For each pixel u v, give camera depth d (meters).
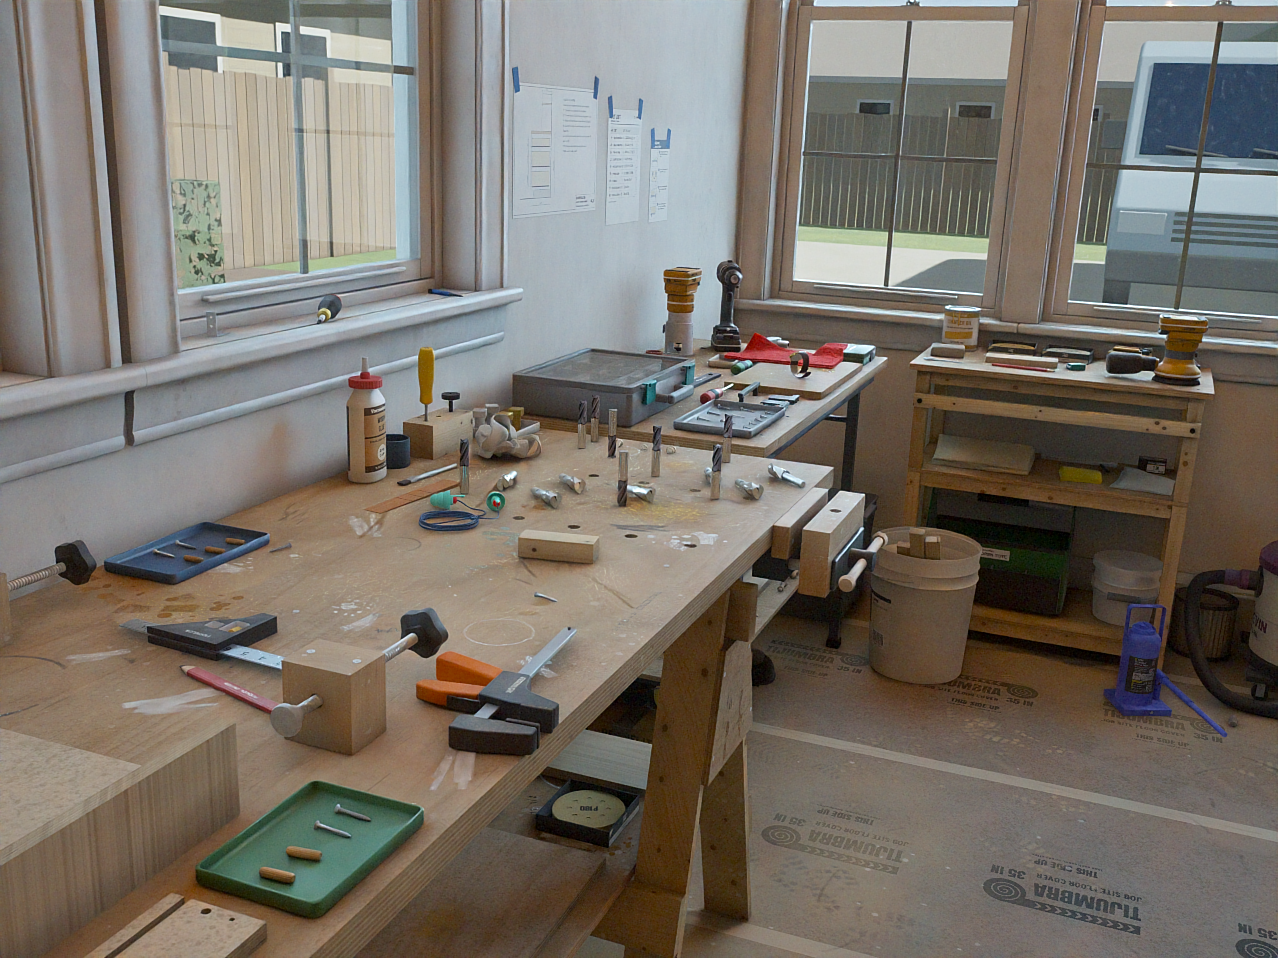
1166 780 3.050
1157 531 3.924
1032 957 2.368
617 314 3.331
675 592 1.705
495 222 2.627
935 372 3.633
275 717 1.194
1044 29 3.697
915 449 3.704
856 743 3.170
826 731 3.227
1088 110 3.794
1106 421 3.468
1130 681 3.393
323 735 1.244
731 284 3.465
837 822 2.803
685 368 2.868
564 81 2.866
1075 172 3.847
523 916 1.886
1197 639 3.524
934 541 3.371
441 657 1.401
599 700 1.416
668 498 2.137
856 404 3.554
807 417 2.801
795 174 4.165
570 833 2.126
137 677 1.389
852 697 3.429
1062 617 3.763
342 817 1.120
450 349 2.533
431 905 1.904
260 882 1.021
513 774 1.230
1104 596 3.723
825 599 3.922
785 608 3.984
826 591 2.016
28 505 1.628
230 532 1.856
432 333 2.453
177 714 1.308
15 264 1.602
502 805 1.216
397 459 2.245
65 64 1.572
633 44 3.193
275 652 1.466
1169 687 3.361
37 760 1.169
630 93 3.217
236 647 1.448
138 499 1.806
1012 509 4.074
